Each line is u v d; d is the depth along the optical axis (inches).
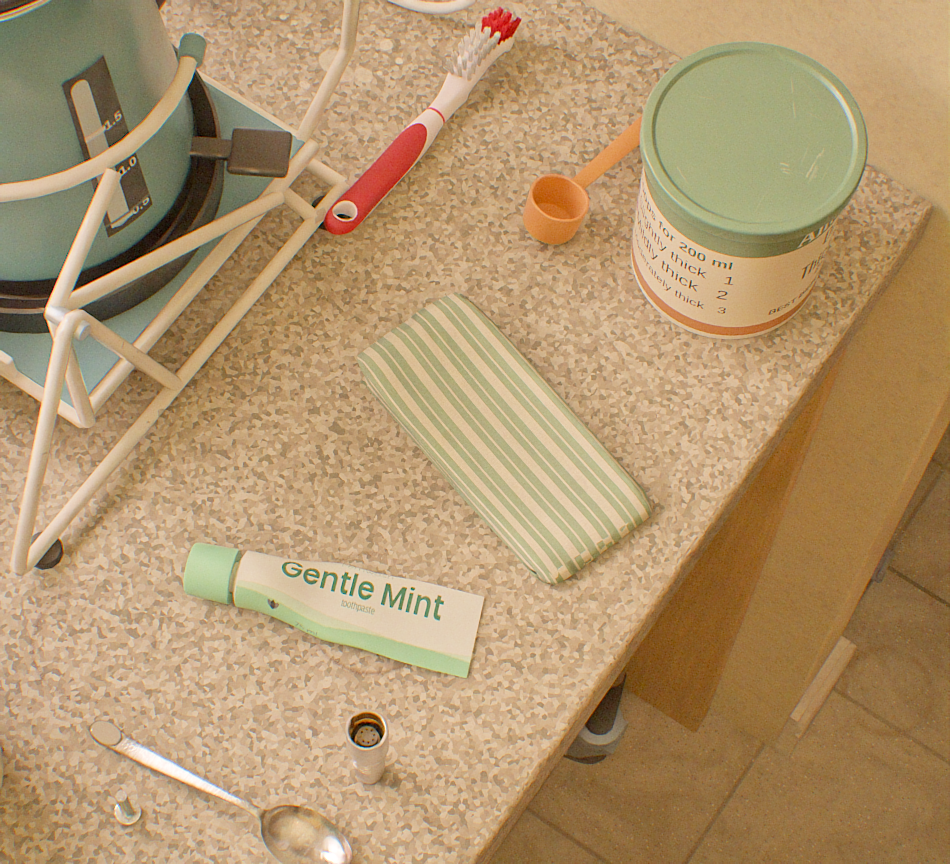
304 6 47.24
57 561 41.45
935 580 79.10
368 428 42.94
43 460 38.83
